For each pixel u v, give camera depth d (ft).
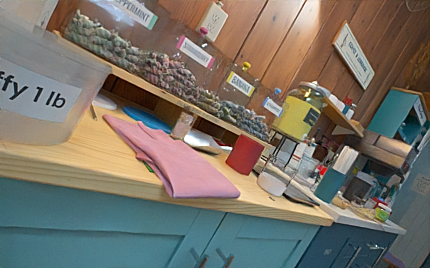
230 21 3.225
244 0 3.220
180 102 2.229
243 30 3.391
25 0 1.476
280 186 2.080
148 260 1.410
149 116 2.422
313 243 2.702
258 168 2.697
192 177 1.275
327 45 4.526
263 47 3.702
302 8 3.839
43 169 0.814
